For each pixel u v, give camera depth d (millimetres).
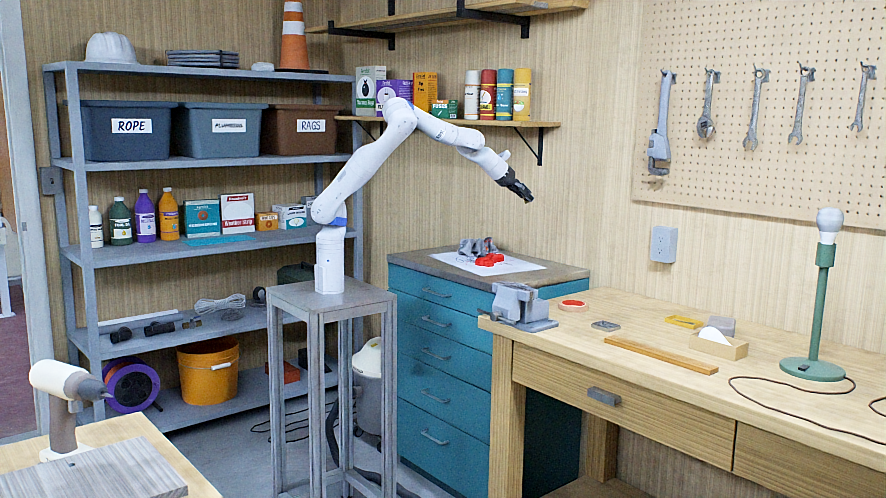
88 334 2957
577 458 2819
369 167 2235
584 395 1980
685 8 2245
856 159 1914
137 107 2997
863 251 1946
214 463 3089
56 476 990
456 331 2613
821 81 1960
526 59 2813
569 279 2607
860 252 1952
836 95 1934
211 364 3398
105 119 2928
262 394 3585
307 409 3642
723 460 1672
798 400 1608
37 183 3123
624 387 1870
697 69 2236
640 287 2517
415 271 2768
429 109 3136
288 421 3510
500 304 2076
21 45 3005
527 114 2717
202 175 3593
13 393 3805
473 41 3034
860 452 1395
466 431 2634
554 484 2748
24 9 2995
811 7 1959
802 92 1959
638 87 2433
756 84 2055
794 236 2084
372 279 3849
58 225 3170
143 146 3049
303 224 3802
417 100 3165
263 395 3573
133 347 3070
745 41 2109
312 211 2342
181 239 3415
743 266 2214
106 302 3392
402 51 3422
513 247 2986
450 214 3280
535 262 2785
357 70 3518
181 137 3294
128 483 973
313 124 3548
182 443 3268
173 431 3386
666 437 1787
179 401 3487
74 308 3305
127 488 961
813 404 1588
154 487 964
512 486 2292
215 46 3533
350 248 3988
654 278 2468
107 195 3319
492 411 2285
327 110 3581
